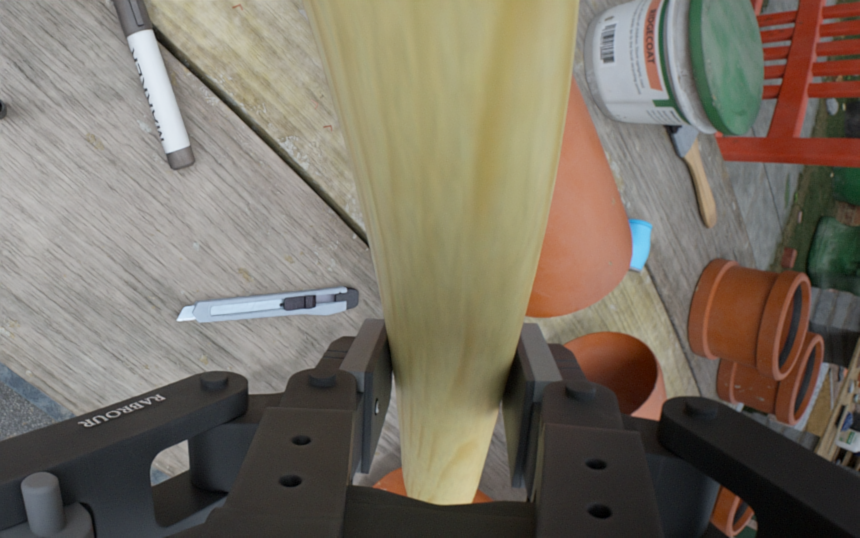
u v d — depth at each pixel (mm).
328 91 361
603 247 272
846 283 1821
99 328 344
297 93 356
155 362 355
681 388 524
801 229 1965
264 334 370
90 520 68
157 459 364
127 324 348
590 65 410
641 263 427
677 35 315
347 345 120
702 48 291
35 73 318
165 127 324
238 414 90
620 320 468
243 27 343
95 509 74
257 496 52
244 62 346
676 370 514
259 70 348
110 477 75
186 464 369
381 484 378
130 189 339
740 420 51
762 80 319
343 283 380
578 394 68
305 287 373
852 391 1470
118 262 342
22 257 328
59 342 339
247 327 367
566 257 277
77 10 319
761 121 1738
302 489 52
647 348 343
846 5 945
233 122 348
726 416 53
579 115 256
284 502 50
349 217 379
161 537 81
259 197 358
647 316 481
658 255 475
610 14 392
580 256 274
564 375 87
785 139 1024
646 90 360
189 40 336
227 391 91
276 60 350
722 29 300
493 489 449
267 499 51
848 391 1473
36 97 320
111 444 75
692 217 488
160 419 82
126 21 313
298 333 376
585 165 259
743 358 441
